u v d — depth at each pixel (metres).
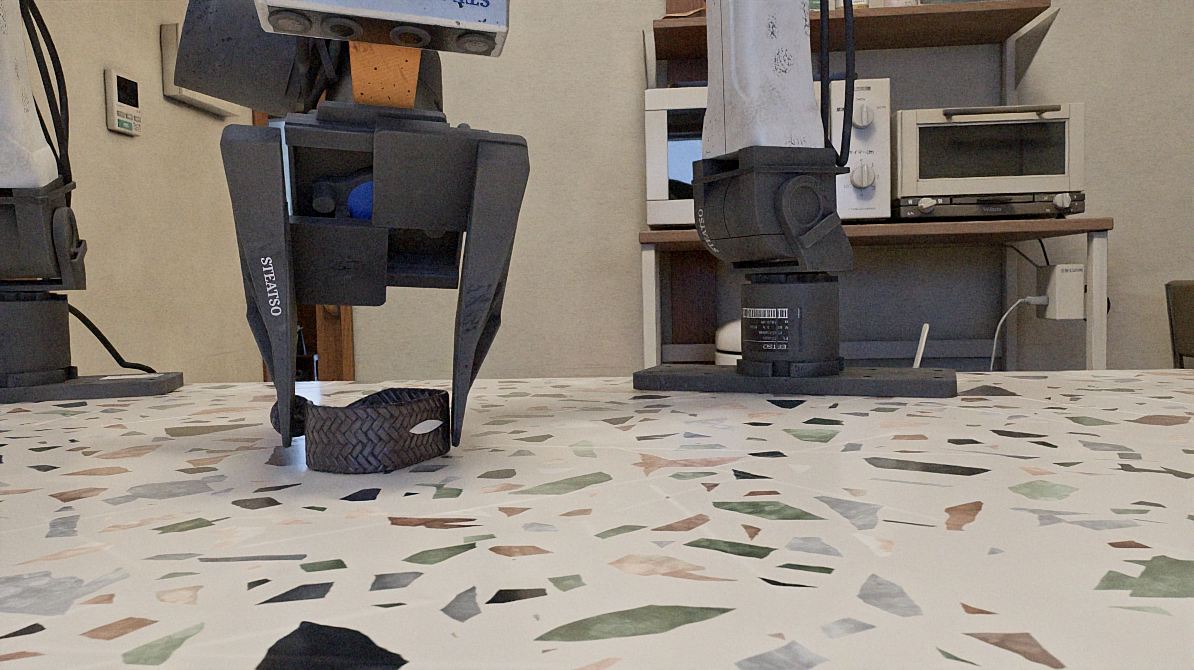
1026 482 0.279
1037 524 0.231
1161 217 2.019
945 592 0.183
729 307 2.132
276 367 0.326
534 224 2.170
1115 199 2.027
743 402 0.481
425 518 0.252
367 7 0.299
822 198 0.500
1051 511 0.244
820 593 0.184
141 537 0.239
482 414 0.458
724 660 0.152
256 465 0.335
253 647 0.163
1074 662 0.148
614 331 2.164
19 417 0.488
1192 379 0.537
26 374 0.561
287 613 0.179
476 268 0.343
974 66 2.043
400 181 0.341
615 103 2.134
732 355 1.742
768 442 0.359
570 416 0.443
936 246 2.074
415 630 0.169
